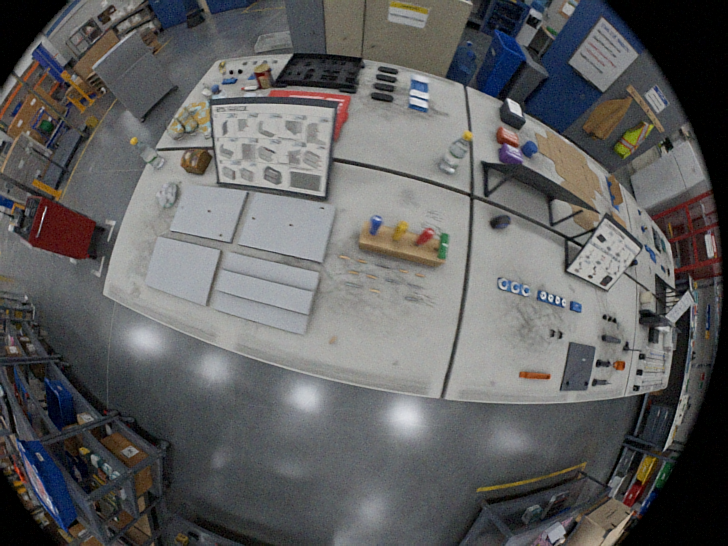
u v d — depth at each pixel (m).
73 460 0.940
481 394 0.702
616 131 1.099
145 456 1.172
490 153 0.840
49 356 1.317
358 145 0.844
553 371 0.699
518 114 0.799
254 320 0.739
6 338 0.951
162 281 0.764
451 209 0.800
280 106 0.590
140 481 1.023
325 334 0.746
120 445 1.106
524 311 0.741
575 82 1.011
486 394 0.701
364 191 0.813
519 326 0.733
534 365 0.708
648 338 0.667
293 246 0.772
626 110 0.729
